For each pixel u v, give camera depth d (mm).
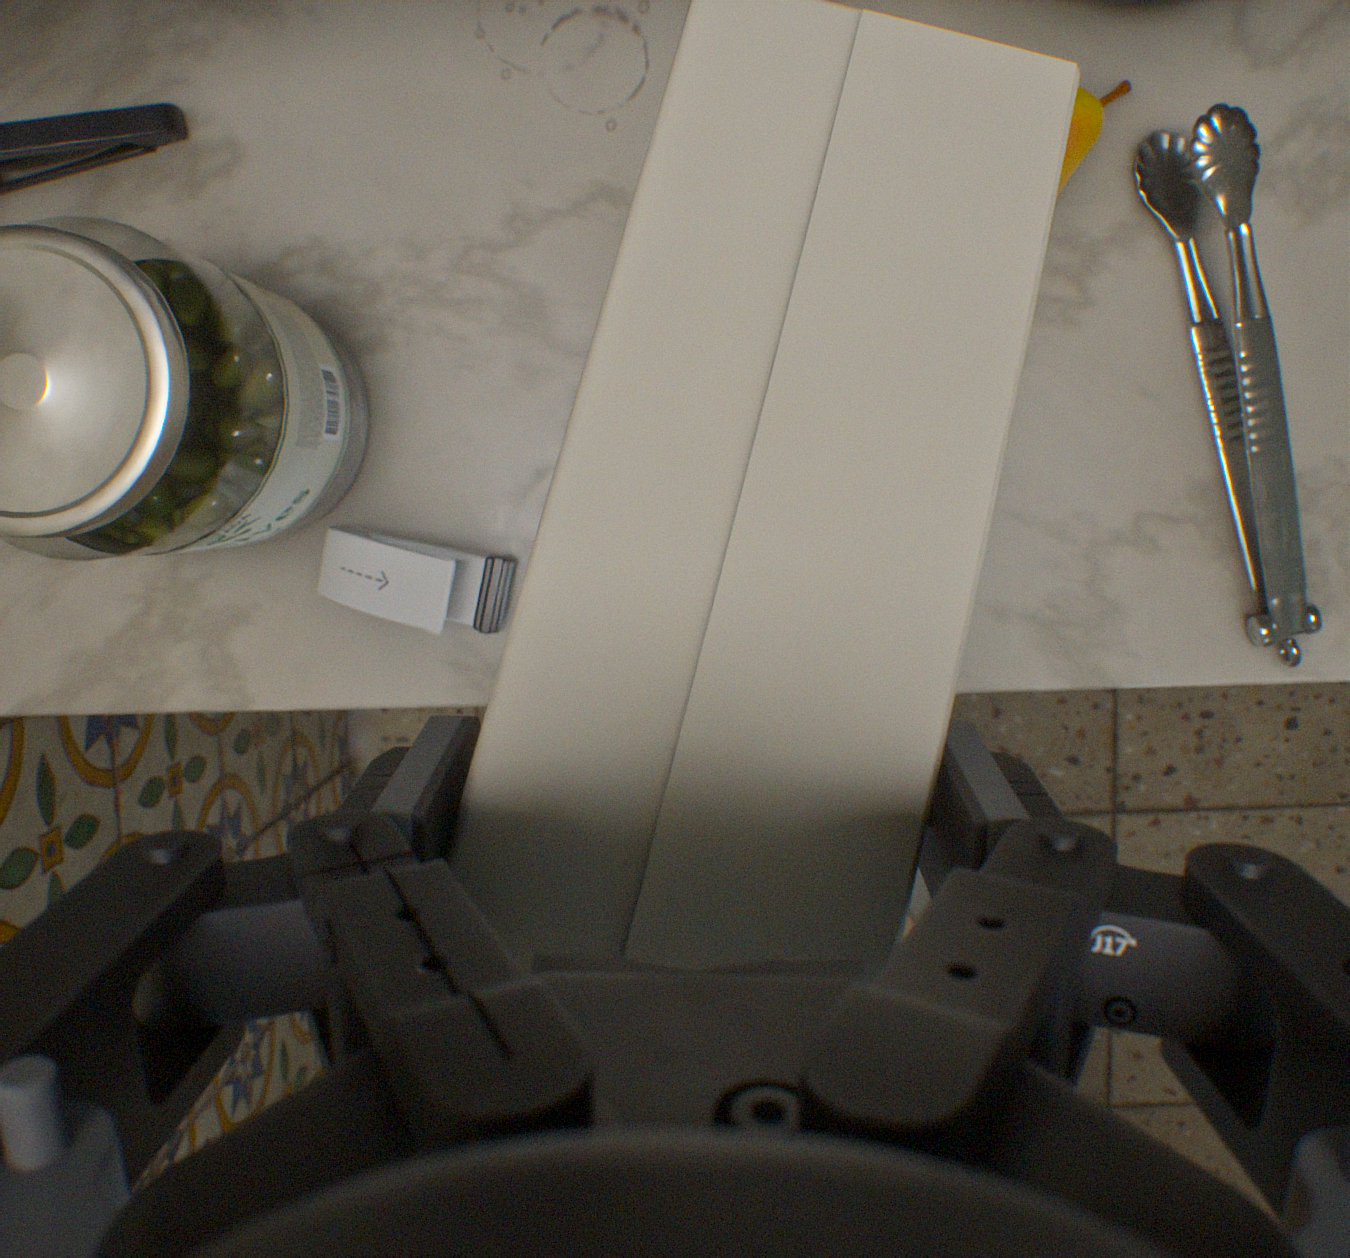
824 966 109
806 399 161
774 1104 87
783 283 165
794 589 156
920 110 169
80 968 105
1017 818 137
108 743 886
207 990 127
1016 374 163
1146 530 552
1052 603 557
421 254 554
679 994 103
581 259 552
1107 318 544
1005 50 172
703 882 149
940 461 160
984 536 159
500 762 152
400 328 558
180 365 371
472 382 559
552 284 553
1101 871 122
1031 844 129
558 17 542
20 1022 97
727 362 163
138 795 931
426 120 548
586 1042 83
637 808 152
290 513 504
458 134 549
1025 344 165
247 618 574
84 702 582
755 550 157
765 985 105
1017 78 171
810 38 172
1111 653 558
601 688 154
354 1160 83
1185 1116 1504
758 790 152
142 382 364
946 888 109
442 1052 82
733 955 148
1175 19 530
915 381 162
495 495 564
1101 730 1461
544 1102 77
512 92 546
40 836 787
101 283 362
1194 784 1463
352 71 548
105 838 876
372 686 575
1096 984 126
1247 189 479
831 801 152
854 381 162
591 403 161
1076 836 127
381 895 109
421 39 545
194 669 578
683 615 156
